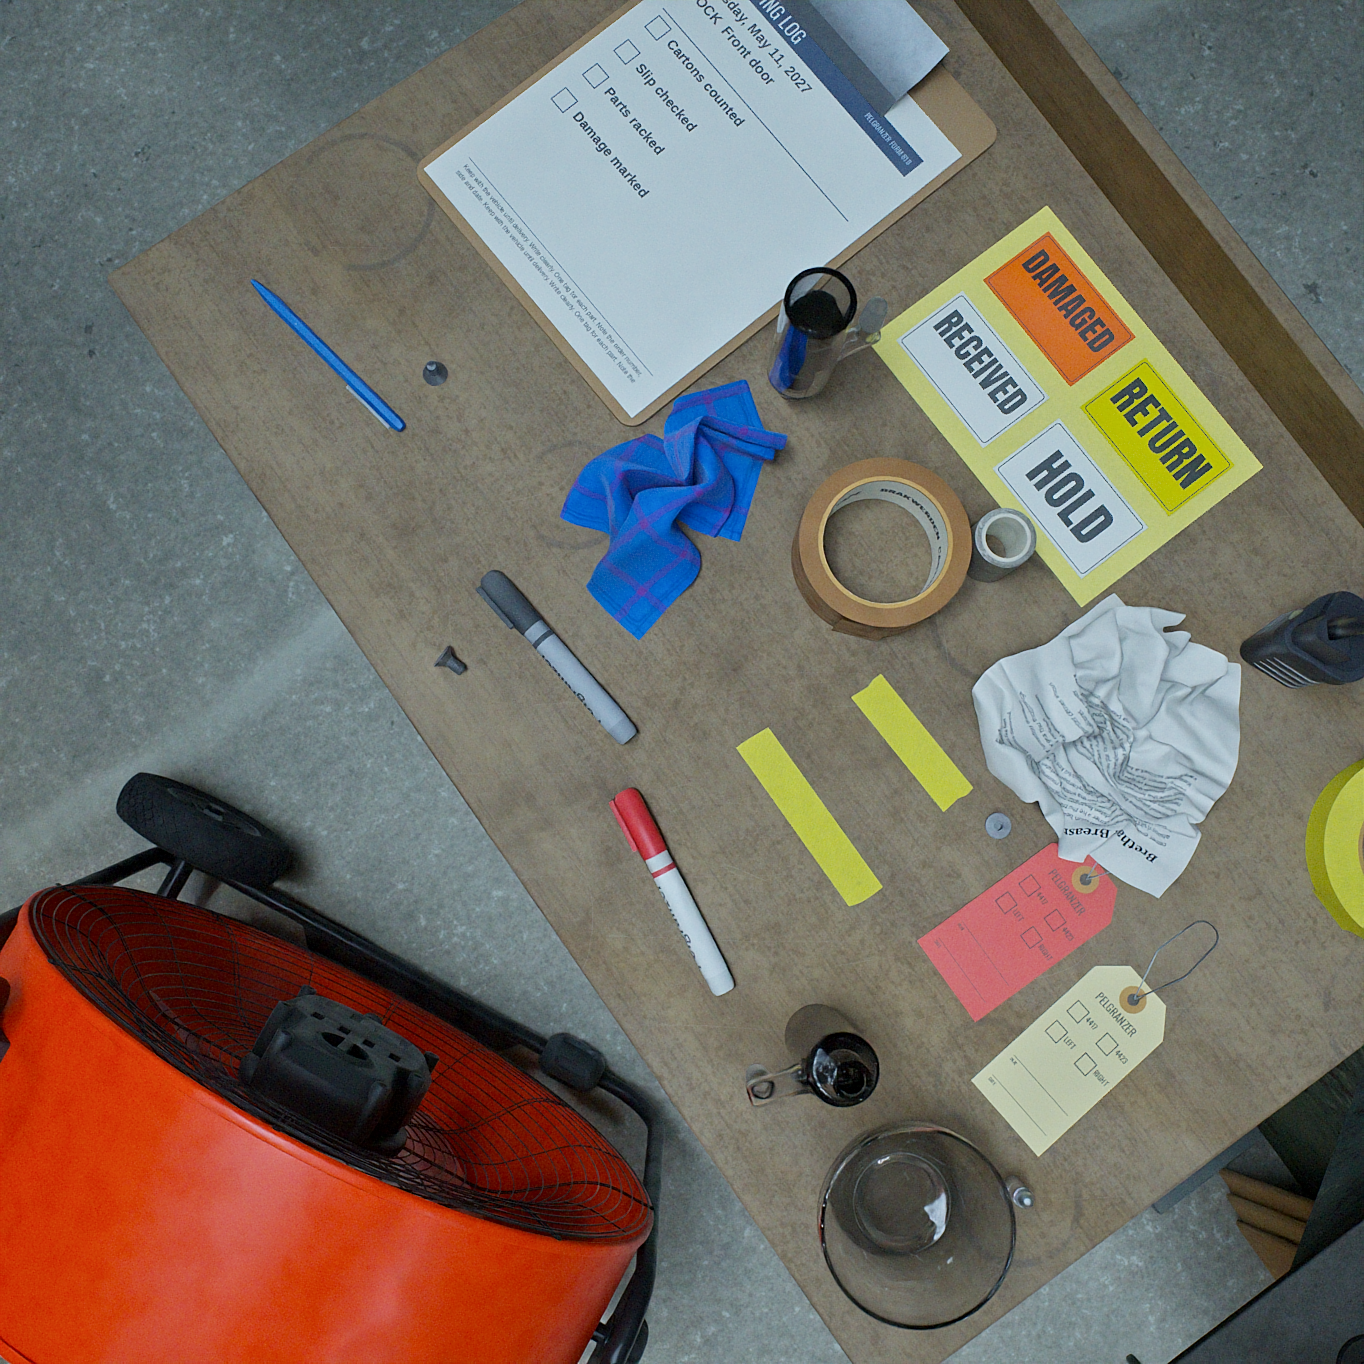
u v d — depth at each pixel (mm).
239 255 902
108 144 1856
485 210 900
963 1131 840
